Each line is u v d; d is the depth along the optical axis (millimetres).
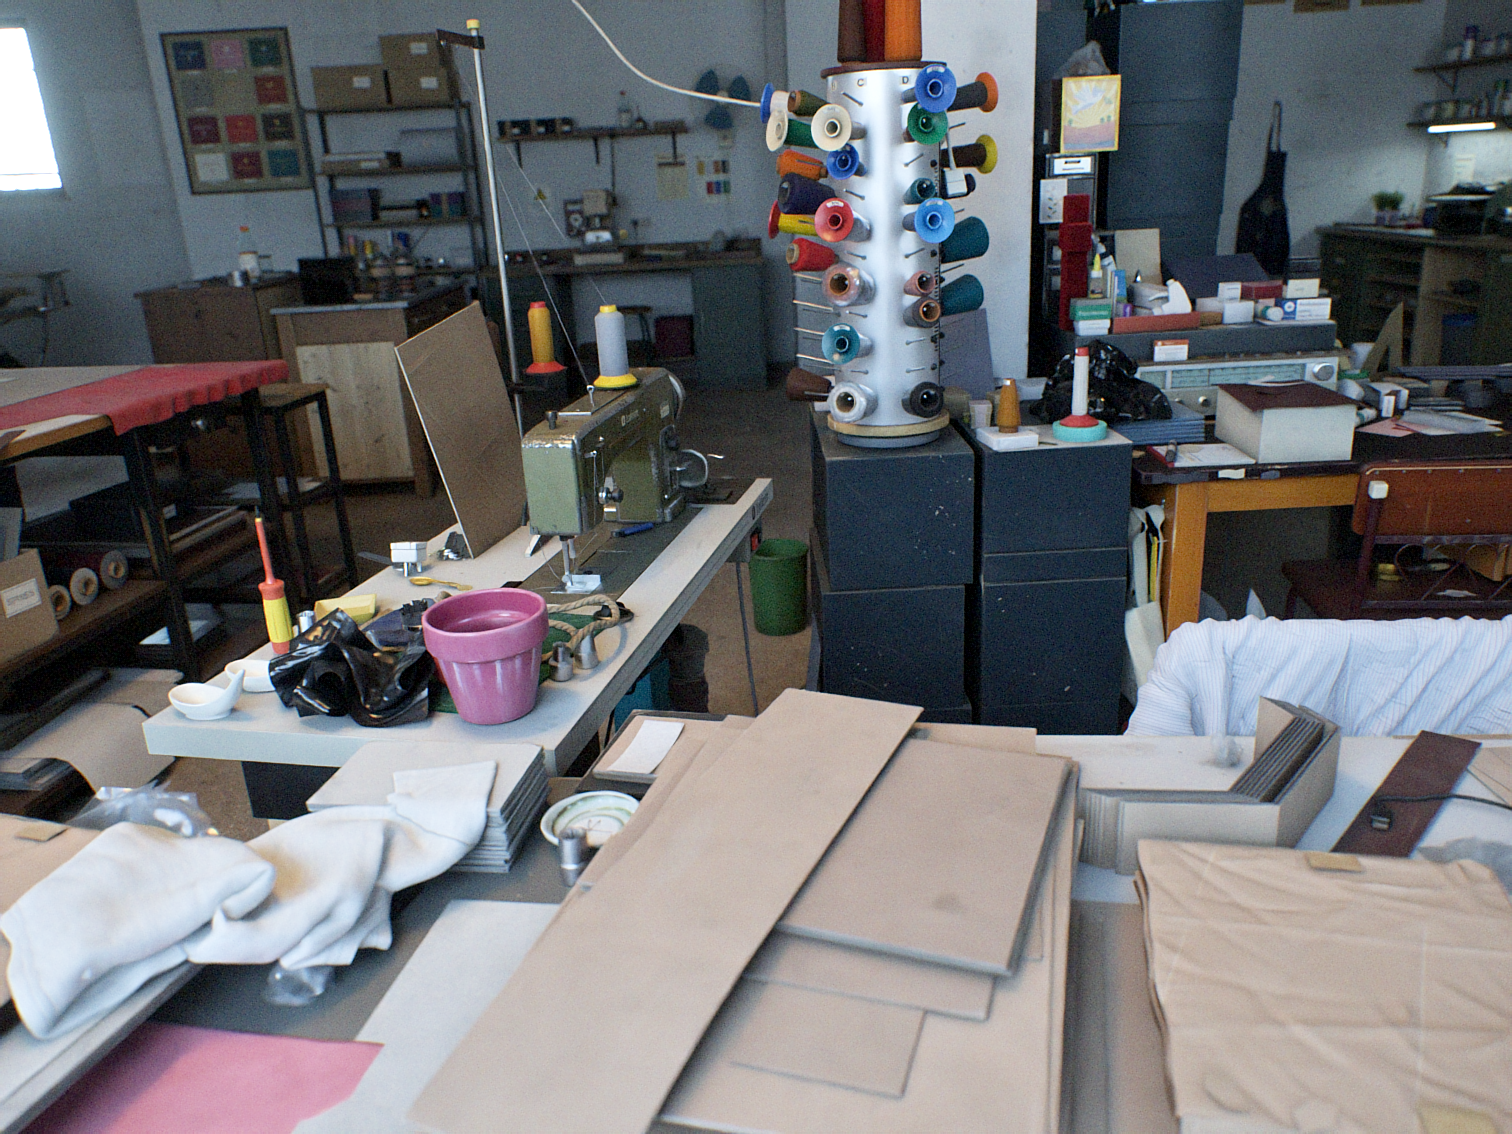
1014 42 2568
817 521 2676
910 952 772
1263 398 2300
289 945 871
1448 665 1404
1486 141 6861
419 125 7603
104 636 3284
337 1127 767
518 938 950
